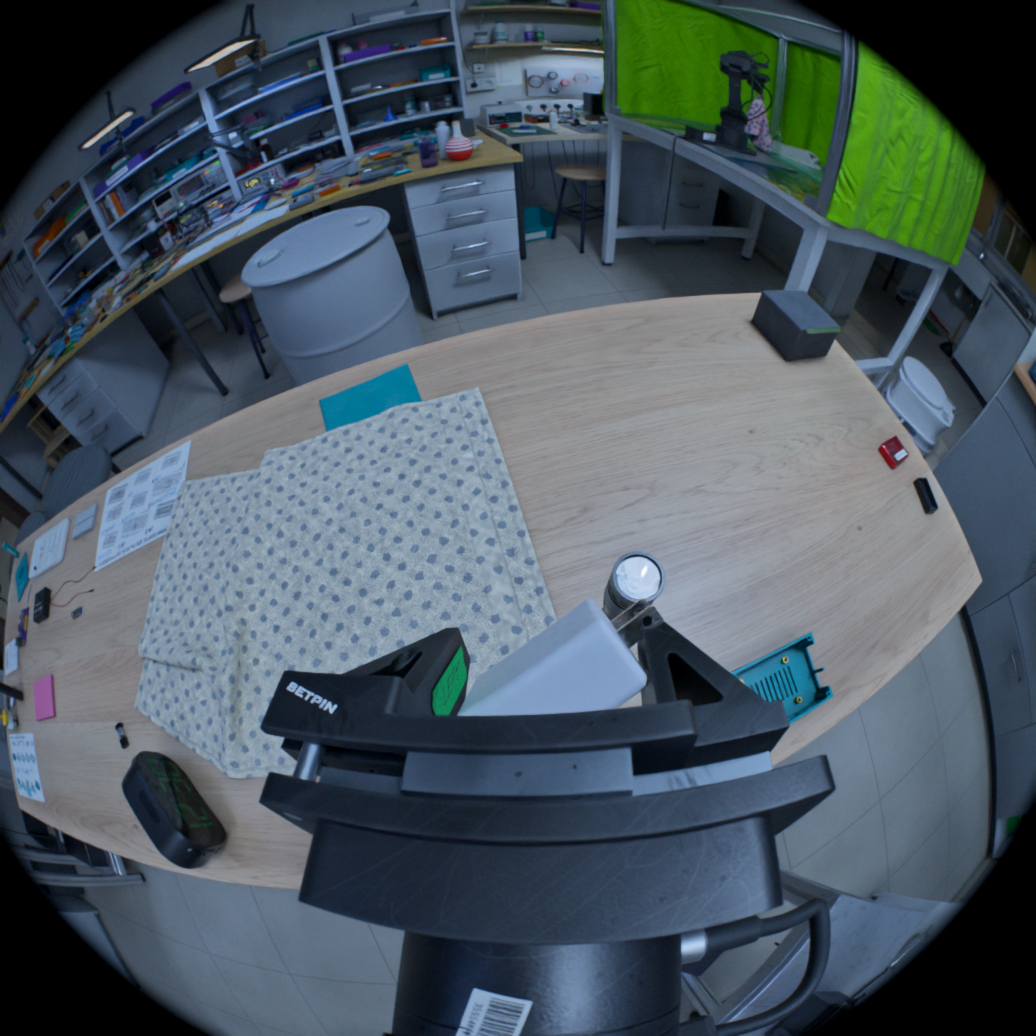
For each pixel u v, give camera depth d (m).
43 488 1.637
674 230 1.836
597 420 0.542
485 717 0.073
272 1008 0.500
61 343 1.078
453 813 0.058
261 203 1.276
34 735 0.336
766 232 1.974
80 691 0.393
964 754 0.717
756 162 0.860
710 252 2.097
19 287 0.956
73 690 0.392
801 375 0.572
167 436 1.688
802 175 0.878
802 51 0.594
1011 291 0.784
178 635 0.430
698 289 1.883
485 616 0.431
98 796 0.313
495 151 1.233
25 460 1.444
